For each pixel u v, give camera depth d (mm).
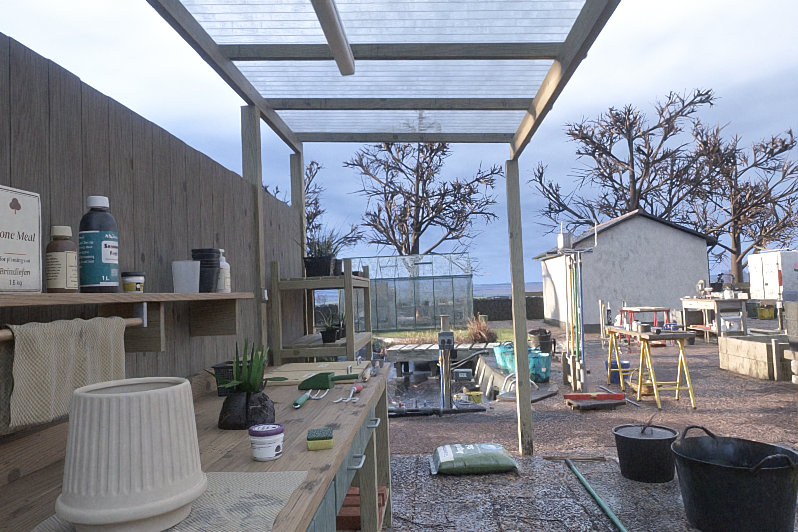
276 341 3372
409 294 40581
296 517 997
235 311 2326
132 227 1918
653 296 15060
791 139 43092
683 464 2879
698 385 6784
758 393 6169
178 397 981
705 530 2806
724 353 7960
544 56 2802
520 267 4322
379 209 41072
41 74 1493
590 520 3025
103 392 1053
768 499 2635
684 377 7395
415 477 3858
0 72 1348
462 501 3370
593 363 9067
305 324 4399
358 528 2544
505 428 5088
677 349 10468
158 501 920
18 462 1287
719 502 2724
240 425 1688
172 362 2167
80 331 1242
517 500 3353
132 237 1915
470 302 20383
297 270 4275
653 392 6472
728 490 2689
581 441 4561
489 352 10923
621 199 38563
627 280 15119
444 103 3626
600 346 11547
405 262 40326
